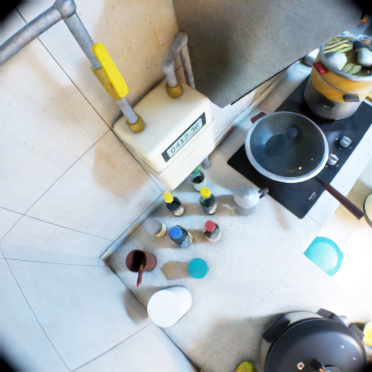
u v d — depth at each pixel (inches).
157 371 22.58
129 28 15.89
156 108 19.35
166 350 28.20
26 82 13.10
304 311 30.05
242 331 30.62
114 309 27.11
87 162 21.76
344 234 61.62
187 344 31.20
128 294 34.14
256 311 31.25
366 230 60.72
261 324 30.51
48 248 25.33
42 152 17.31
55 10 8.93
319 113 37.46
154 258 35.33
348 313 28.74
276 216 35.51
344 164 36.39
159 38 18.44
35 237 22.57
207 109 19.33
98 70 12.60
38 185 18.97
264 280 32.55
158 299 26.31
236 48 16.05
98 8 13.27
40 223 21.94
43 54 12.78
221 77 20.23
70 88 15.71
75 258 29.94
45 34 12.05
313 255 49.82
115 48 16.22
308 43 11.61
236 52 16.38
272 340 24.50
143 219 38.45
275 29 12.45
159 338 29.68
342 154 36.74
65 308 19.96
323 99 34.40
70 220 25.31
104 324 22.81
